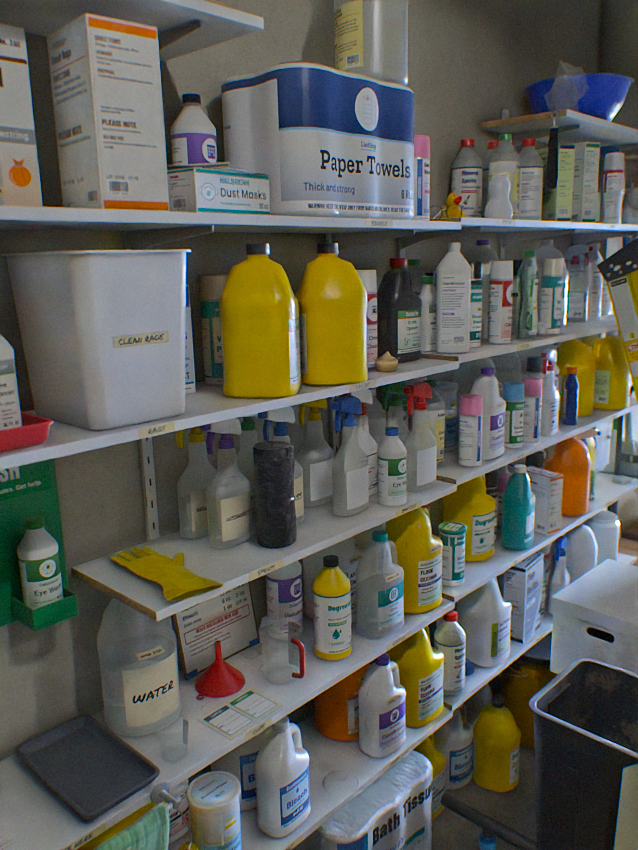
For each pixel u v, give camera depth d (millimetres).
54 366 1219
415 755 2156
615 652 2225
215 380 1591
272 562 1481
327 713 1981
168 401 1269
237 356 1422
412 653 2002
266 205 1385
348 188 1514
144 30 1126
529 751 2655
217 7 1207
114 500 1548
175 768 1391
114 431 1188
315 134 1422
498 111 2422
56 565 1377
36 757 1425
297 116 1406
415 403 1888
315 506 1809
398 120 1595
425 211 1782
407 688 2014
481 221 1883
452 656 2133
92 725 1506
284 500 1535
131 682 1455
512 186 2119
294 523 1570
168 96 1512
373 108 1527
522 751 2656
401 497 1797
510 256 2605
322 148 1436
